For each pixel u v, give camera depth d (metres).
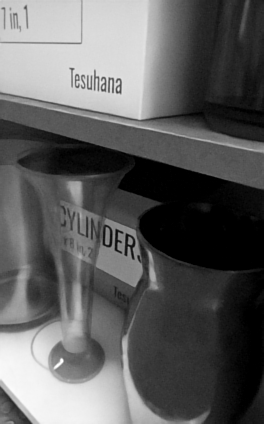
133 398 0.317
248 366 0.274
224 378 0.267
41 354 0.487
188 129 0.195
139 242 0.275
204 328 0.260
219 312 0.254
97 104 0.235
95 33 0.220
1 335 0.516
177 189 0.521
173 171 0.606
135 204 0.499
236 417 0.289
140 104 0.209
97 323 0.550
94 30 0.219
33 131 0.612
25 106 0.266
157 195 0.493
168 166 0.634
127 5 0.197
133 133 0.200
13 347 0.496
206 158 0.172
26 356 0.482
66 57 0.245
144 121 0.213
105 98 0.228
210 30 0.239
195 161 0.177
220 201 0.561
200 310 0.256
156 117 0.224
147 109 0.215
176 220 0.344
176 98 0.234
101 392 0.436
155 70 0.209
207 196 0.508
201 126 0.206
